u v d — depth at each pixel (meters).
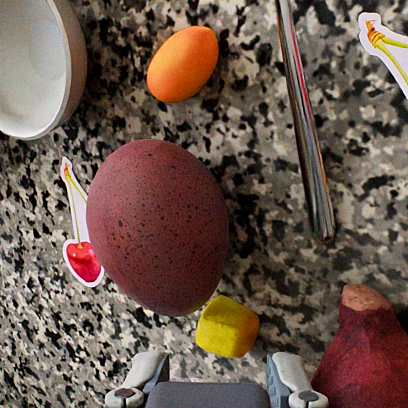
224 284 0.259
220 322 0.241
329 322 0.233
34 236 0.330
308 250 0.228
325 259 0.224
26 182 0.318
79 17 0.258
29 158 0.310
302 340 0.243
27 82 0.276
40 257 0.333
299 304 0.238
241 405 0.094
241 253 0.247
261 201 0.233
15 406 0.408
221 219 0.216
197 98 0.235
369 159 0.201
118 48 0.251
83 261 0.311
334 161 0.209
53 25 0.259
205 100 0.233
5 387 0.407
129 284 0.213
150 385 0.175
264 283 0.245
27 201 0.323
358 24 0.189
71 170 0.293
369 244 0.212
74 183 0.295
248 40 0.214
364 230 0.211
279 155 0.222
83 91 0.246
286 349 0.250
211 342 0.243
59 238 0.317
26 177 0.317
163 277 0.207
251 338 0.247
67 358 0.350
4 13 0.266
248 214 0.239
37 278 0.342
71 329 0.338
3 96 0.278
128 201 0.200
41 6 0.255
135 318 0.302
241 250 0.247
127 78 0.253
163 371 0.192
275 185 0.227
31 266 0.341
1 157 0.324
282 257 0.236
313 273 0.230
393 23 0.183
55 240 0.320
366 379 0.186
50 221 0.317
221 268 0.224
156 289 0.211
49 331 0.352
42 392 0.380
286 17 0.187
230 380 0.276
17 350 0.381
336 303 0.228
